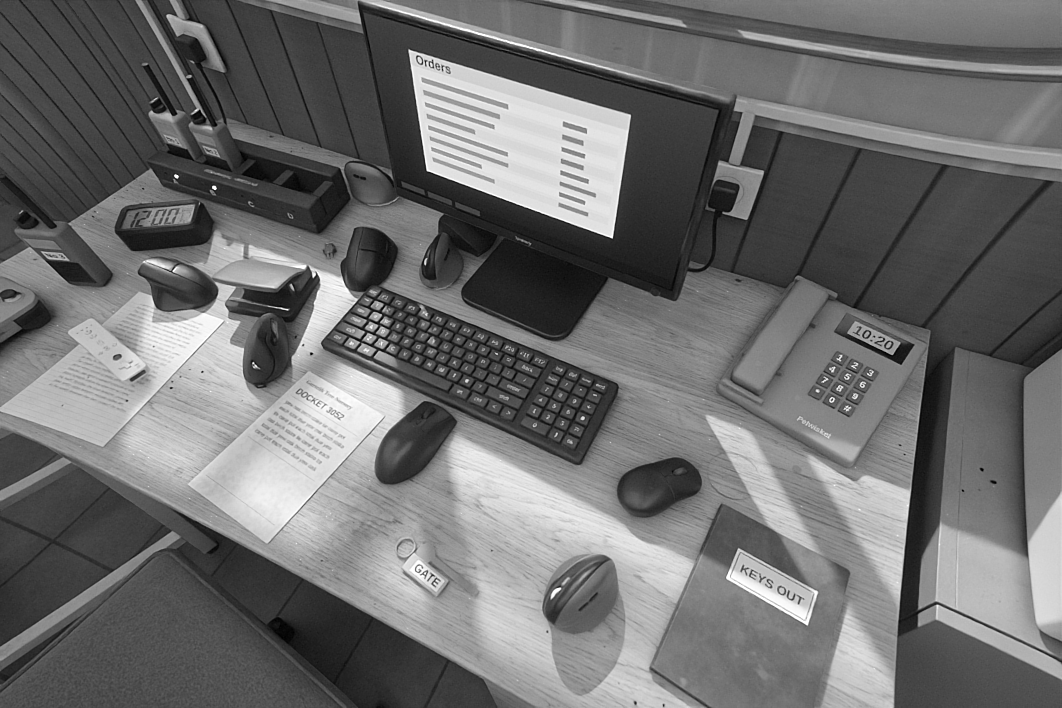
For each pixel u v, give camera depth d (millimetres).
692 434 824
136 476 808
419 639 679
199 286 976
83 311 986
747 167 851
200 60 1170
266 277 929
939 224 804
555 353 913
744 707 624
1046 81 660
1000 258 806
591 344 922
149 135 1517
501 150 792
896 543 732
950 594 717
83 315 981
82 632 963
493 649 670
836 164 804
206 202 1146
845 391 808
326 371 903
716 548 719
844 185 820
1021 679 714
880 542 732
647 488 737
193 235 1056
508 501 771
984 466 811
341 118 1161
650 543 735
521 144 769
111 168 1739
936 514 784
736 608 679
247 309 960
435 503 772
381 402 867
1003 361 910
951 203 779
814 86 745
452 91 770
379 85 827
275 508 773
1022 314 851
